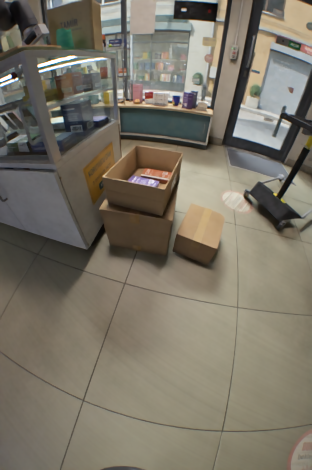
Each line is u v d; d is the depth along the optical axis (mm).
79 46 435
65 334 661
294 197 1438
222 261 951
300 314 724
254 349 634
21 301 731
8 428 326
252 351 629
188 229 873
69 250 959
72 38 404
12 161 520
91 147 671
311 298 777
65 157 533
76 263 908
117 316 741
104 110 1762
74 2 284
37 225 824
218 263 942
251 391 509
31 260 895
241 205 1282
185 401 505
